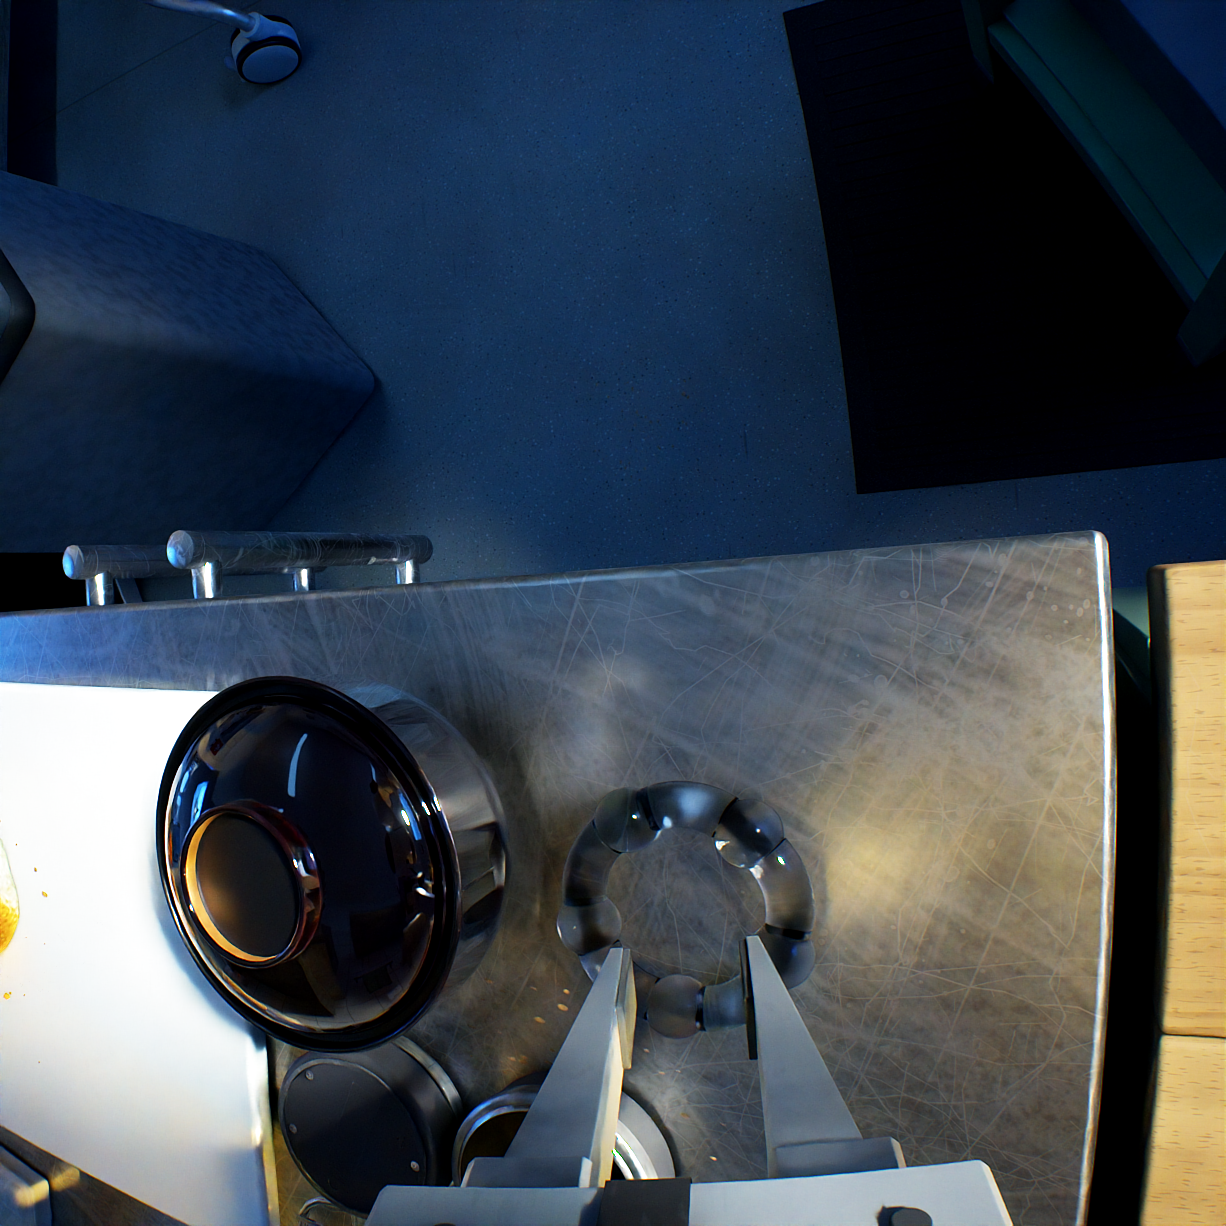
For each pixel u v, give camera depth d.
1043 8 0.737
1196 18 0.591
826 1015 0.269
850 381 1.066
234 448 1.371
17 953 0.494
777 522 1.125
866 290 1.049
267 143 1.598
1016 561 0.240
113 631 0.458
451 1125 0.335
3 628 0.513
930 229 1.002
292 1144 0.363
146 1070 0.435
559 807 0.324
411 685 0.360
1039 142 0.920
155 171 1.764
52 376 1.069
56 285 1.056
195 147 1.701
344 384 1.404
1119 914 0.465
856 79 1.039
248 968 0.295
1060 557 0.233
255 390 1.297
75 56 1.917
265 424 1.369
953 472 0.999
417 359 1.428
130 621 0.451
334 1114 0.350
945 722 0.252
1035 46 0.745
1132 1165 0.235
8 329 0.978
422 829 0.272
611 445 1.252
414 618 0.359
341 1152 0.348
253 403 1.316
